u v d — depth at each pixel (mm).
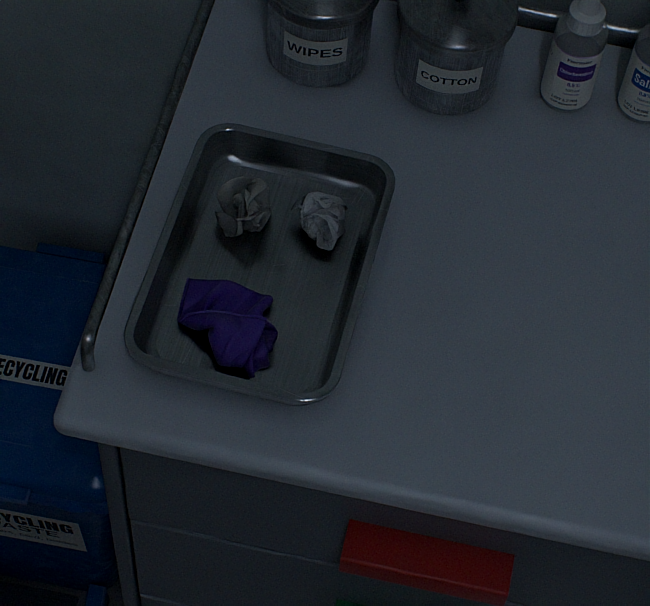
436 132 1263
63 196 1759
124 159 1675
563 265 1200
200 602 1391
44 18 1507
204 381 1112
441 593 1176
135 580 1388
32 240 1851
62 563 1897
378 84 1287
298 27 1223
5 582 1947
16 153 1708
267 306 1147
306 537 1225
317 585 1302
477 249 1203
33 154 1702
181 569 1335
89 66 1555
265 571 1300
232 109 1263
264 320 1129
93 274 1765
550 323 1170
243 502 1194
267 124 1257
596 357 1157
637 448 1117
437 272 1189
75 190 1744
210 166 1219
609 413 1131
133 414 1107
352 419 1116
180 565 1328
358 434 1110
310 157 1214
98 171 1704
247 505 1197
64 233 1823
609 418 1129
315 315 1157
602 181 1246
